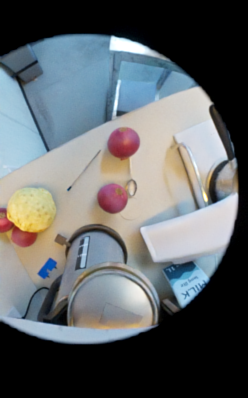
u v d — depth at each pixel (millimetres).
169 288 382
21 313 347
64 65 1175
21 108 1034
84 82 1171
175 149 339
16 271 413
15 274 404
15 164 667
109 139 309
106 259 266
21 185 412
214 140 308
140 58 366
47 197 335
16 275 405
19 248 440
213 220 245
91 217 392
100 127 360
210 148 313
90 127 1213
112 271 82
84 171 380
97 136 364
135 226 377
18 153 736
